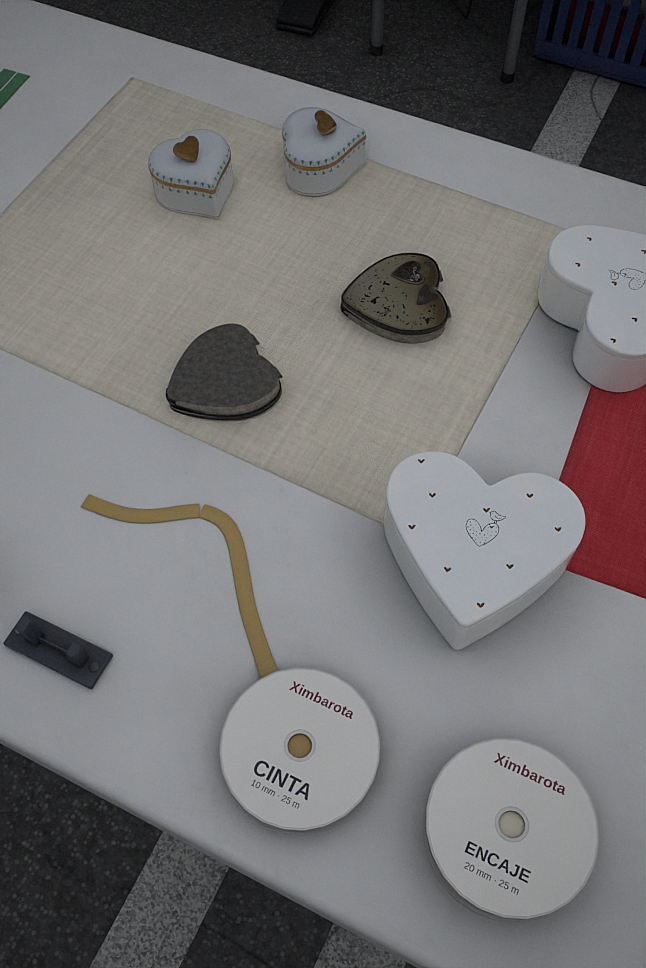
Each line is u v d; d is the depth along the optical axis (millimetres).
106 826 1207
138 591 571
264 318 676
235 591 570
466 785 486
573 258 638
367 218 724
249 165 756
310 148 707
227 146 718
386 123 779
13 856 1191
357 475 608
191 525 593
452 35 2007
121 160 762
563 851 469
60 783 1236
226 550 584
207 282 694
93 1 2095
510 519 539
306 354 659
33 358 662
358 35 2014
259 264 702
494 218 721
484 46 1987
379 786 510
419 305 659
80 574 578
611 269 633
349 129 718
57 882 1175
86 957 1132
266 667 542
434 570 524
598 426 623
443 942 471
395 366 652
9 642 552
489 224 718
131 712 534
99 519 597
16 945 1140
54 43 842
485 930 474
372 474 608
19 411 640
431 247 707
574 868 465
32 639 542
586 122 1859
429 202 731
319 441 622
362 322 665
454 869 466
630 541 580
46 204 738
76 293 692
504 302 678
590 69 1919
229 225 723
